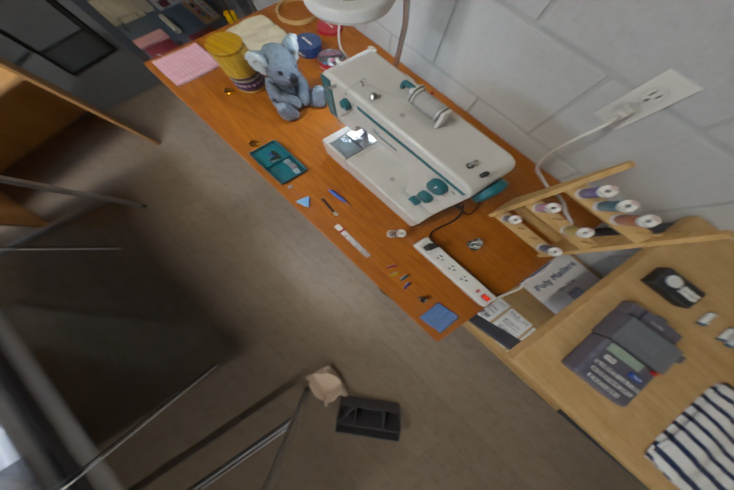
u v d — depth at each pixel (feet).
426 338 4.001
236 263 4.250
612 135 1.486
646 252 1.442
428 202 1.409
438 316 1.778
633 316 1.269
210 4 4.558
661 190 1.529
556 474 3.595
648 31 1.060
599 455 3.653
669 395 1.251
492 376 3.882
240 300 4.112
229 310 4.075
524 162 2.071
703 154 1.248
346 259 4.281
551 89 1.534
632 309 1.277
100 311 4.056
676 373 1.275
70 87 5.031
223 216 4.438
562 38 1.302
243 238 4.350
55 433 1.521
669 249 1.422
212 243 4.326
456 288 1.833
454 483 3.561
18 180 2.834
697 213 1.483
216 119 2.142
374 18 1.146
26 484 1.312
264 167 2.021
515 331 2.460
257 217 4.439
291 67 1.697
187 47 2.292
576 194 1.349
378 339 3.992
